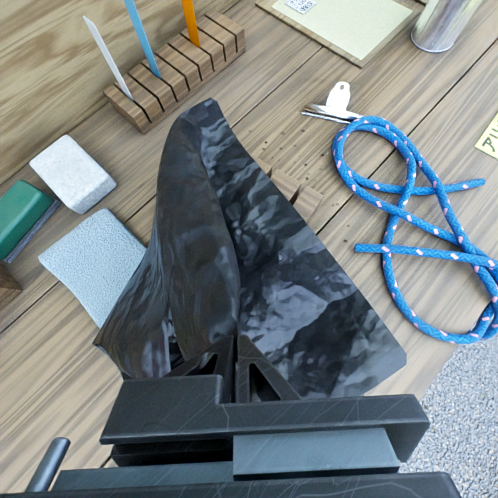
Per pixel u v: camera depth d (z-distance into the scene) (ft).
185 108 1.281
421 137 1.170
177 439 0.222
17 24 0.897
